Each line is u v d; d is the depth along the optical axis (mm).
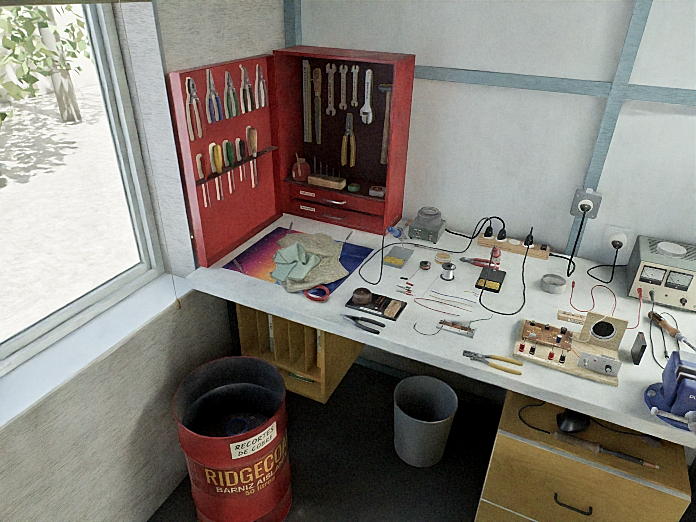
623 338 1399
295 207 2061
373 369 2567
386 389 2443
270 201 1997
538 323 1409
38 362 1381
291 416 2279
